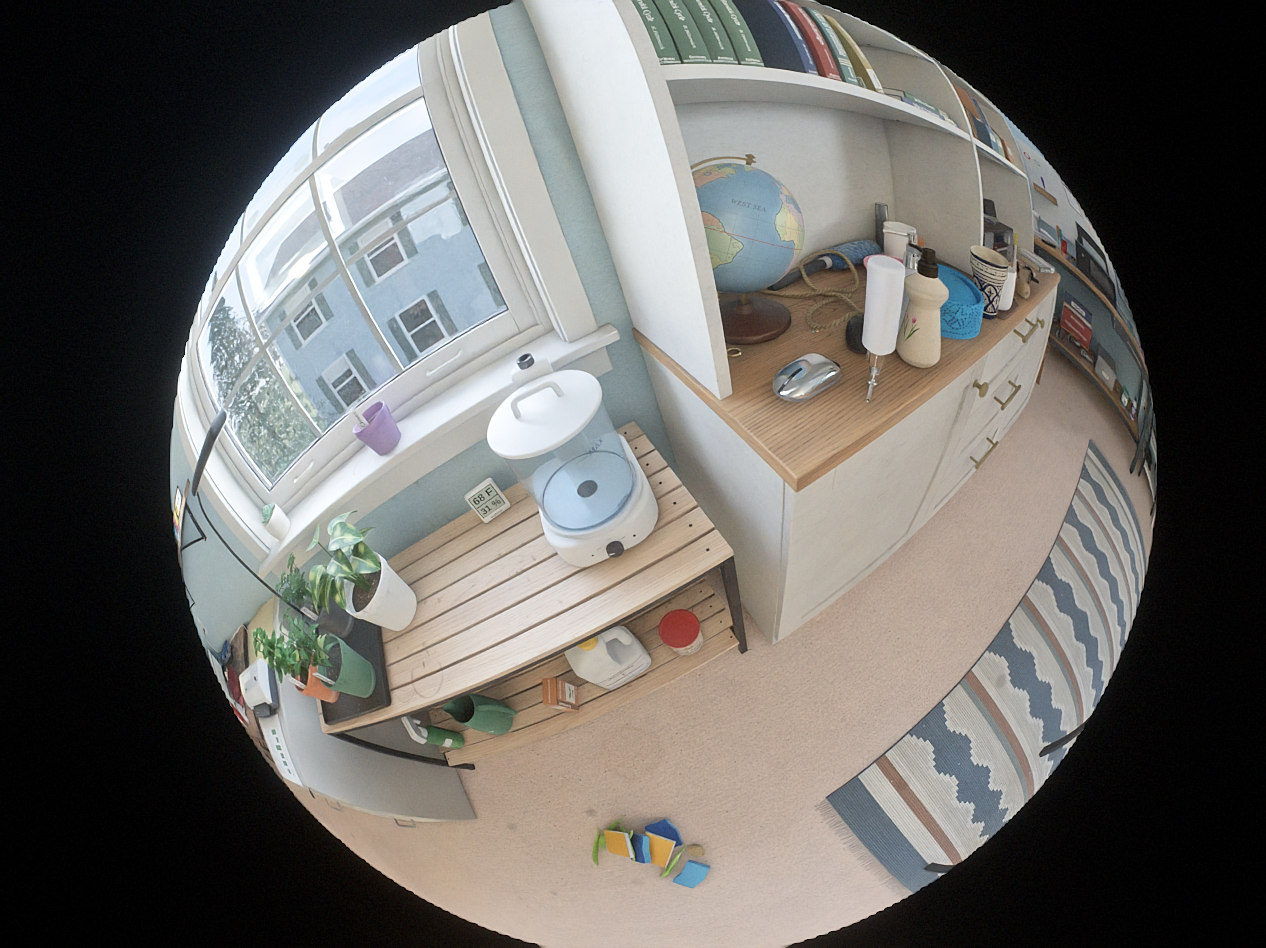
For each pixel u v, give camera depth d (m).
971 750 0.565
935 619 0.894
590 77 0.253
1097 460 0.900
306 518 0.548
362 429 0.526
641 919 0.420
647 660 0.884
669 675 0.886
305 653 0.368
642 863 0.571
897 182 0.650
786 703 0.881
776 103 0.453
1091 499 0.828
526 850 0.646
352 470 0.597
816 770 0.726
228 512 0.388
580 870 0.595
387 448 0.581
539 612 0.553
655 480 0.674
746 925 0.339
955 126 0.317
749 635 1.039
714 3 0.124
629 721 0.938
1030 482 1.035
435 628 0.563
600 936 0.317
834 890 0.382
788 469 0.403
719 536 0.575
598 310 0.653
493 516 0.693
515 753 0.901
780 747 0.800
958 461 0.817
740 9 0.167
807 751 0.772
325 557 0.641
